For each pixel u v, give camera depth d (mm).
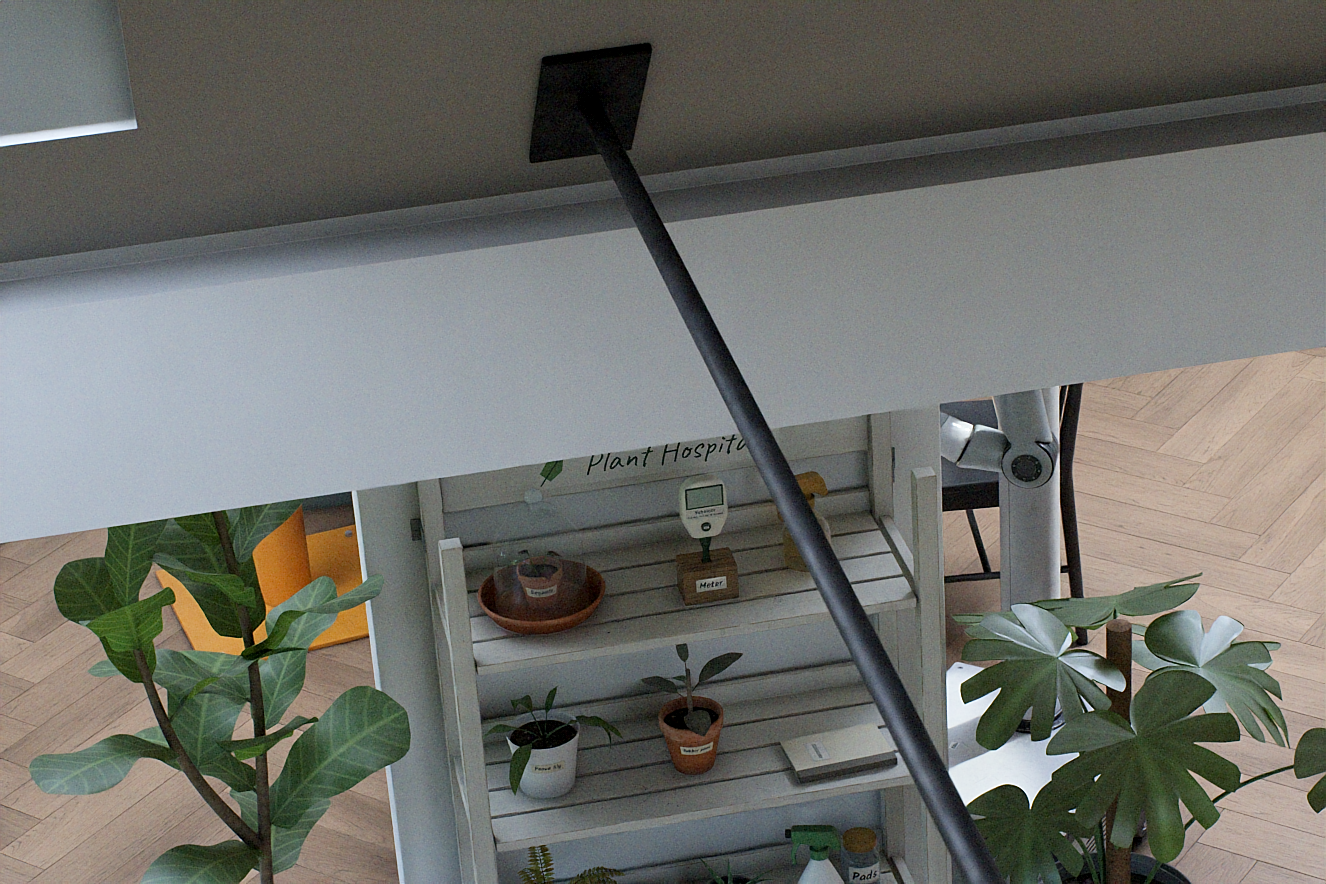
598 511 5366
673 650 5516
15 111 2834
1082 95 3176
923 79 3063
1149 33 3058
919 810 5767
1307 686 7148
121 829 6951
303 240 3125
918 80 3063
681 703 5387
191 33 2681
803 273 3157
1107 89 3173
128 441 3097
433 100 2900
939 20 2938
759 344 3182
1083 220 3191
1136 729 5200
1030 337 3238
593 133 2887
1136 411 8398
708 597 5186
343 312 3080
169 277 3066
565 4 2761
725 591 5187
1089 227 3195
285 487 3151
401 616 5382
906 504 5476
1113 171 3173
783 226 3130
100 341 3045
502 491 5272
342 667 7500
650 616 5164
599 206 3152
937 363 3231
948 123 3181
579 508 5356
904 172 3177
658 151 3112
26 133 2829
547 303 3118
